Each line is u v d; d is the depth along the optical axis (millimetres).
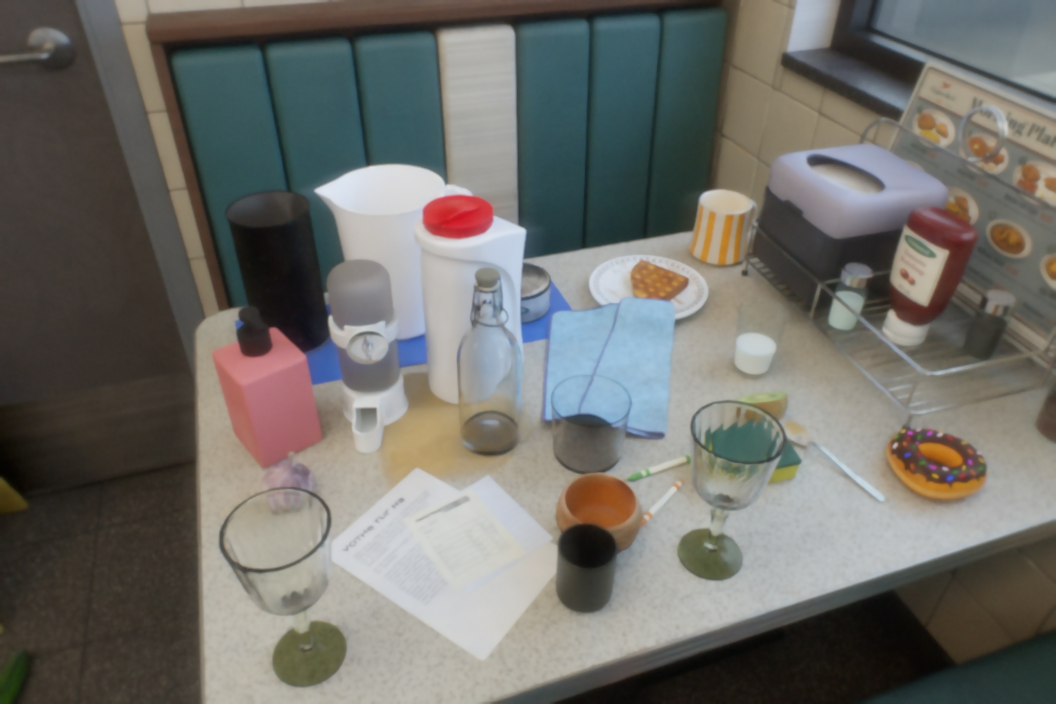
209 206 1473
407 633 728
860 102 1356
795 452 882
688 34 1612
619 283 1206
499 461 909
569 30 1526
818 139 1500
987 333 984
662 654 728
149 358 1742
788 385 1027
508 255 901
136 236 1579
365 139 1516
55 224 1515
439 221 840
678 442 938
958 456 883
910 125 1179
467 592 763
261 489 835
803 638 1573
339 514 842
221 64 1352
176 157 1507
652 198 1795
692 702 1463
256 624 734
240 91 1384
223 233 1504
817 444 922
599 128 1655
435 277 882
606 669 706
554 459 912
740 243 1248
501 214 1683
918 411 988
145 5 1349
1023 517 850
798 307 1113
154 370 1763
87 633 1566
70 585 1656
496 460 910
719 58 1664
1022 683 1007
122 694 1464
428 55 1460
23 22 1315
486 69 1510
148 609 1611
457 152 1577
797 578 782
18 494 1781
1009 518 848
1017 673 1018
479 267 878
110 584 1659
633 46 1585
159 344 1731
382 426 941
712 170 1873
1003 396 964
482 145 1587
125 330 1686
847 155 1127
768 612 751
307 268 1002
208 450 918
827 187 1040
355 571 782
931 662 1471
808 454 924
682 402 997
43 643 1547
